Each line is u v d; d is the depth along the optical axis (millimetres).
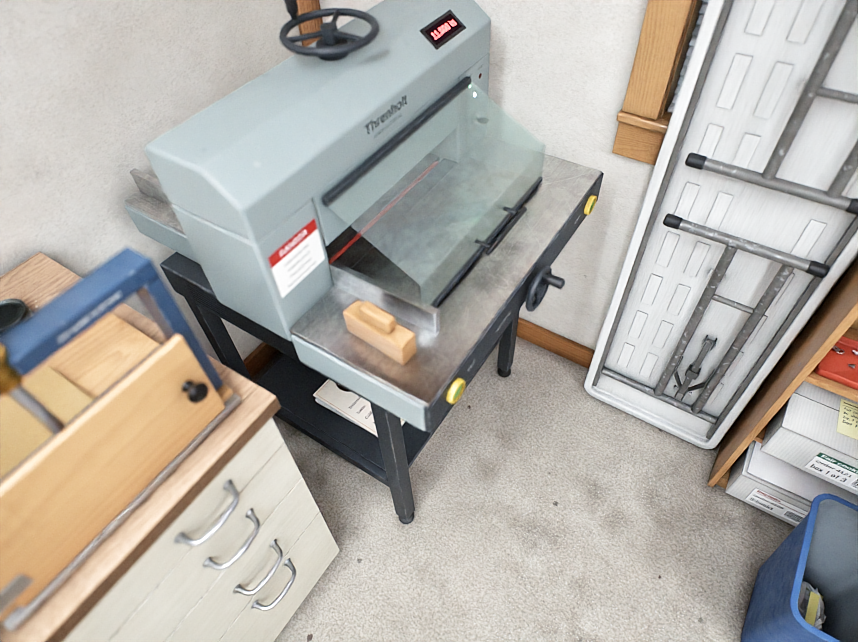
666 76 1223
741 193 1267
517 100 1491
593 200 1323
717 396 1688
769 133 1158
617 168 1462
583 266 1758
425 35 1133
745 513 1700
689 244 1419
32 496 682
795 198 1210
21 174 1165
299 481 1217
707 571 1599
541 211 1261
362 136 1020
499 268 1150
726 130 1200
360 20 1148
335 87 991
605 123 1396
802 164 1160
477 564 1635
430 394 960
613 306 1659
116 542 818
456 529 1703
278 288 991
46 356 654
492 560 1641
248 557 1160
